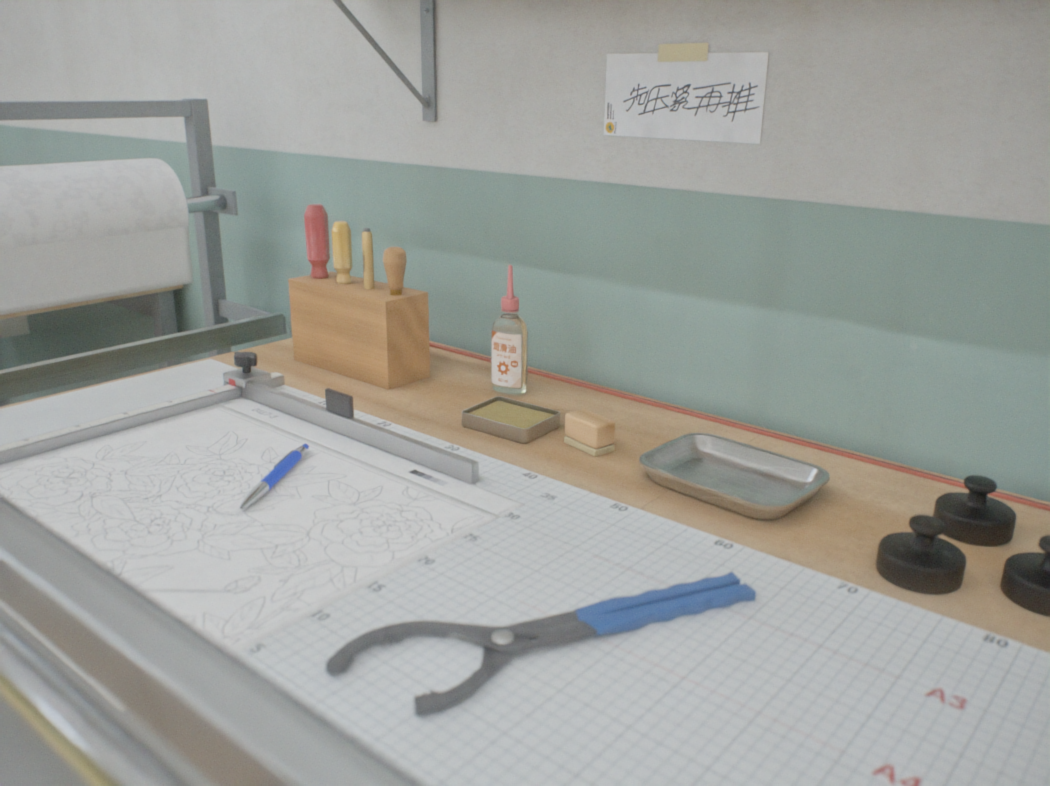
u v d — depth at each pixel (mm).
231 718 268
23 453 866
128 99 1748
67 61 1866
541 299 1199
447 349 1291
